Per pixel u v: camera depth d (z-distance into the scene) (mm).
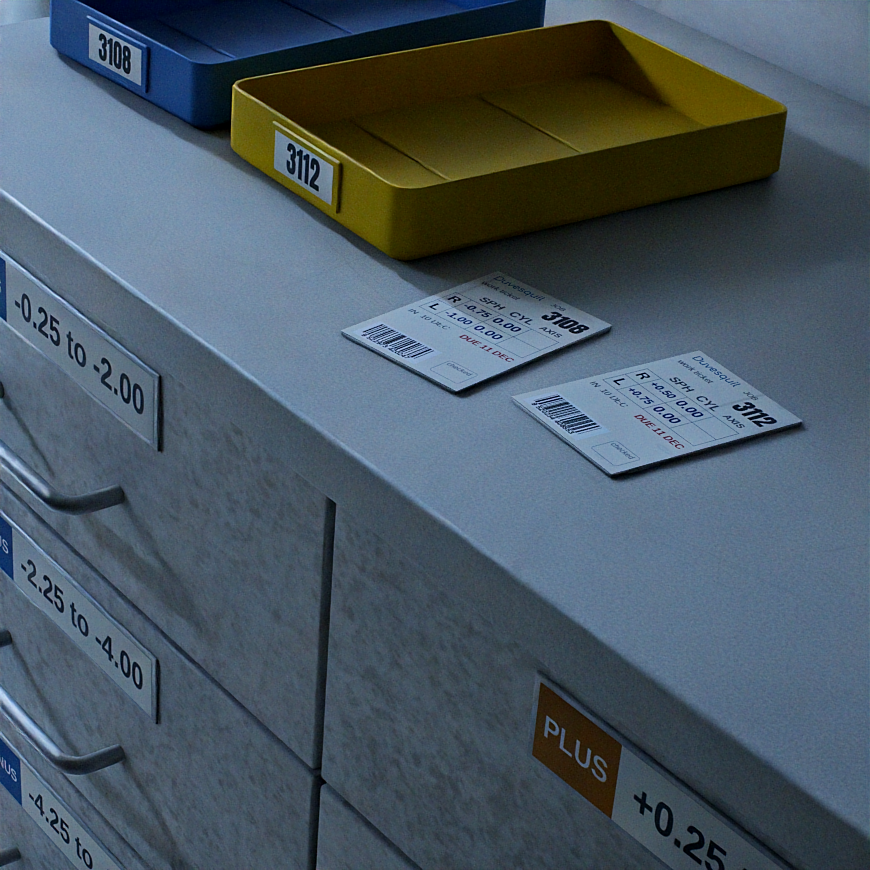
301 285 1050
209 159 1177
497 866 931
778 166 1204
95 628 1191
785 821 750
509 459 919
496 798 919
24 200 1116
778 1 1364
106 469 1136
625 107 1270
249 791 1098
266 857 1101
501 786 913
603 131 1234
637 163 1137
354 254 1084
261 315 1020
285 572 1013
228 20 1357
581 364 998
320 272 1064
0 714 1340
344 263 1075
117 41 1240
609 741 842
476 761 924
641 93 1290
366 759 997
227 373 981
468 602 873
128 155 1175
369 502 913
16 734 1327
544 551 859
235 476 1028
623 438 937
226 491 1039
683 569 854
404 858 995
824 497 909
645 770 829
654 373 991
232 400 983
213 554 1065
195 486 1062
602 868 870
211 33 1334
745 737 762
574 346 1014
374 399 957
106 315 1061
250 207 1126
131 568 1141
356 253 1086
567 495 897
